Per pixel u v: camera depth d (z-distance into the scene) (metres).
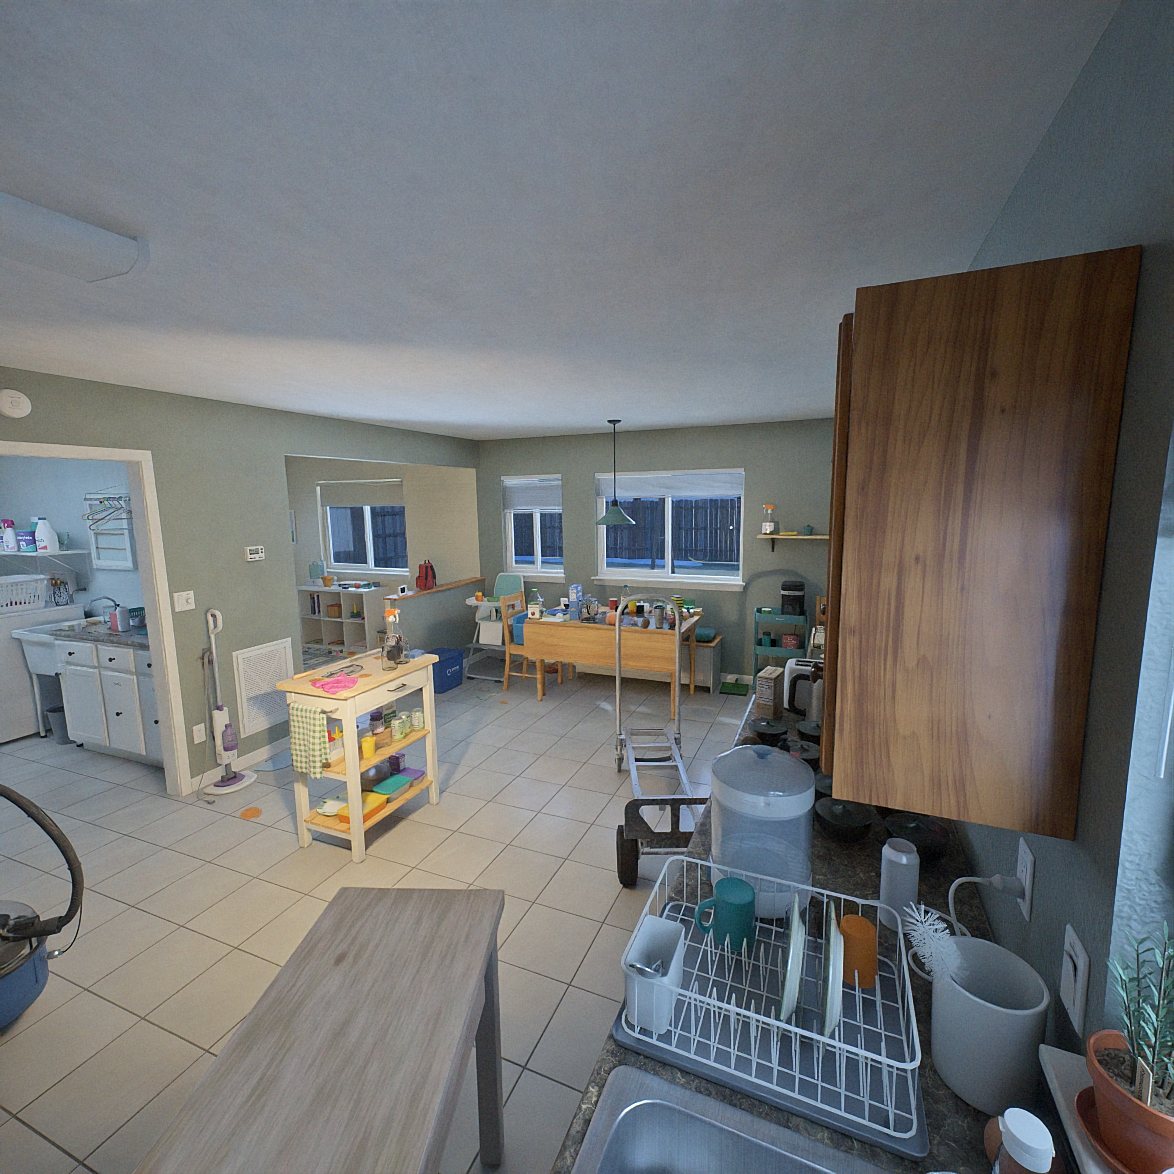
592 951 2.312
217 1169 0.931
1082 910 0.776
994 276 0.753
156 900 2.669
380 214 1.335
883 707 0.874
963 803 0.850
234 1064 1.098
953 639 0.826
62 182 1.206
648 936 1.041
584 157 1.123
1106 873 0.714
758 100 0.974
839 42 0.857
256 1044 1.136
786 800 1.157
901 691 0.861
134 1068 1.890
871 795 0.898
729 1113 0.833
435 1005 1.210
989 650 0.811
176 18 0.805
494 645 5.811
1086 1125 0.665
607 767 3.870
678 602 4.936
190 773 3.644
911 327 0.795
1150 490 0.649
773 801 1.156
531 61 0.881
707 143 1.087
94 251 1.387
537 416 4.572
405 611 5.375
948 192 1.285
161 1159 0.948
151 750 3.852
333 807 3.106
